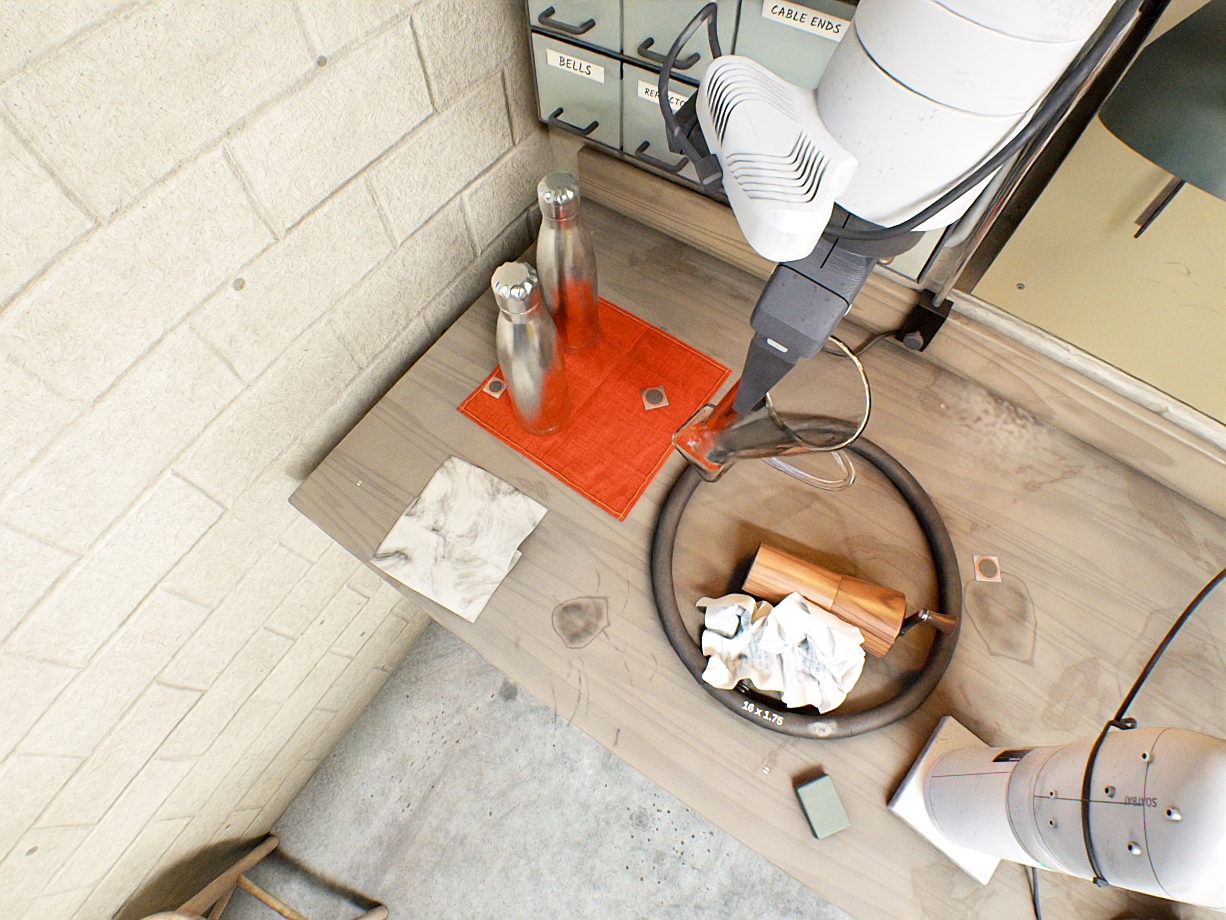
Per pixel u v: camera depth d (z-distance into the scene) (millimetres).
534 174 939
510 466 731
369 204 690
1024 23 146
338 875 1246
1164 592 635
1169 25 383
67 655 609
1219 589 633
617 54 556
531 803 1319
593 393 776
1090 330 607
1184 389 585
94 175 426
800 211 193
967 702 591
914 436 739
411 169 717
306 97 551
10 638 537
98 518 573
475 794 1329
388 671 1433
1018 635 621
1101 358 623
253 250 588
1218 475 636
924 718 586
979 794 450
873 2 173
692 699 603
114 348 510
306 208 618
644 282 864
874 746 576
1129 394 664
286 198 591
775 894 1220
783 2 432
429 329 914
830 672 601
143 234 484
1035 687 595
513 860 1264
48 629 573
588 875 1248
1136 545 663
